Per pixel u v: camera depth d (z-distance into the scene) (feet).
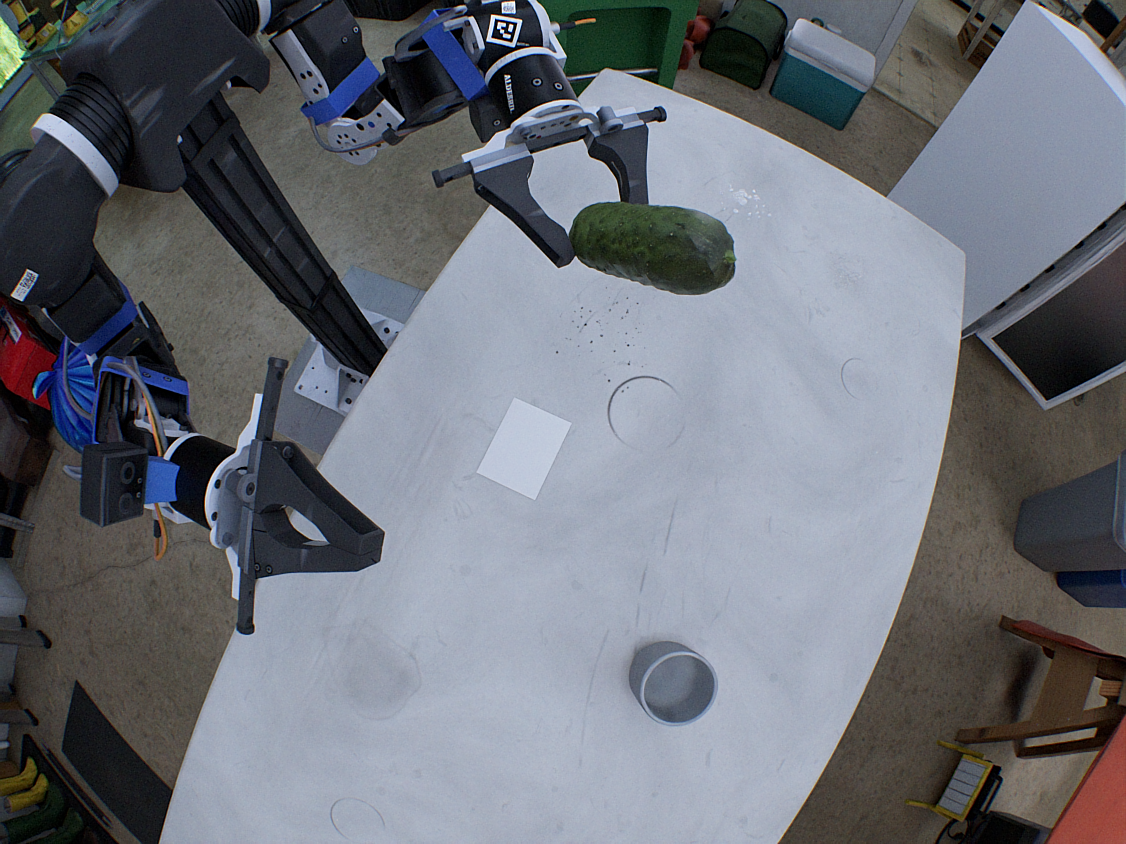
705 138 2.458
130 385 1.045
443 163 5.348
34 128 0.562
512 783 1.642
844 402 2.060
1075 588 3.702
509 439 1.999
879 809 3.470
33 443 3.796
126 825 3.116
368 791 1.609
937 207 3.256
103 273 0.998
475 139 5.454
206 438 0.951
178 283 4.964
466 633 1.804
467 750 1.677
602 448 1.998
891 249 2.300
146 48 0.654
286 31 1.085
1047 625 3.899
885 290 2.226
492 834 1.574
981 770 2.897
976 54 6.644
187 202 5.317
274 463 0.865
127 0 0.601
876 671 3.911
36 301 0.730
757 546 1.897
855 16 5.055
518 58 0.987
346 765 1.637
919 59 6.625
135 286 4.977
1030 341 3.942
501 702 1.734
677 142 2.441
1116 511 2.575
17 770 2.950
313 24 1.090
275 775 1.600
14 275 0.615
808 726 1.690
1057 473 4.419
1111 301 2.671
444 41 1.090
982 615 4.002
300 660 1.751
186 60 0.787
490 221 2.278
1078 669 2.424
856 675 1.742
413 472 1.965
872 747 3.690
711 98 5.749
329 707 1.704
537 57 0.993
